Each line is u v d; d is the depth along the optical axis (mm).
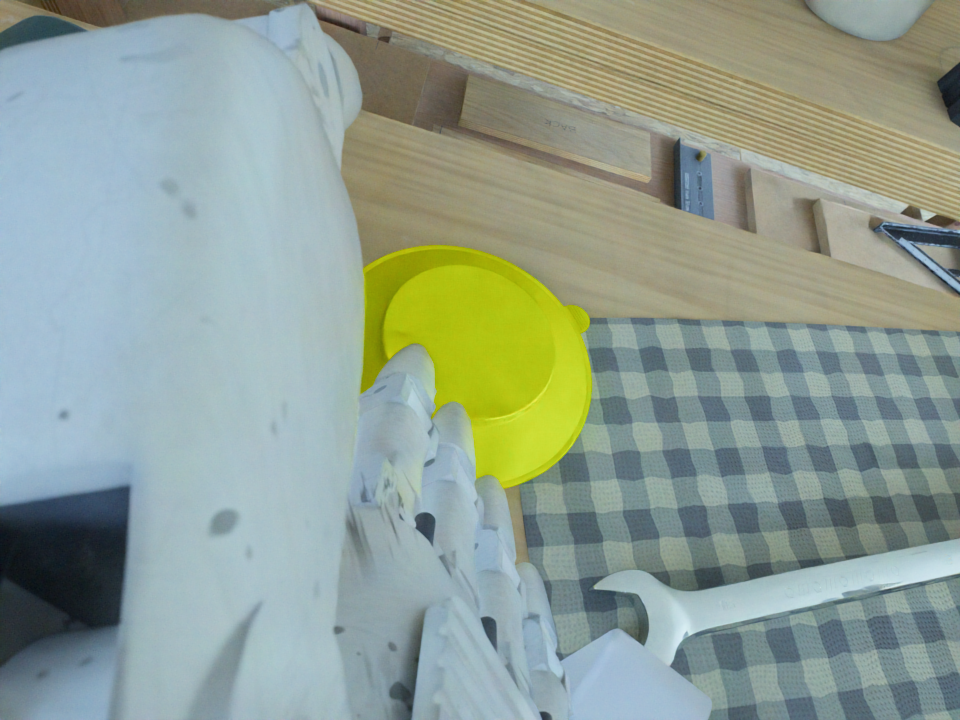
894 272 1107
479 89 1081
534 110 1093
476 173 343
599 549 267
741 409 318
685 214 370
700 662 257
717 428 309
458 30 336
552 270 327
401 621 70
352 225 52
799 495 304
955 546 302
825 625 278
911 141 355
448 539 124
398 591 74
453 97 1075
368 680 62
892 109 361
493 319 281
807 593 272
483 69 1619
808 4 383
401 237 312
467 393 262
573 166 1076
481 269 292
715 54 340
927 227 1151
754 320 347
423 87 1045
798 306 361
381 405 134
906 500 319
